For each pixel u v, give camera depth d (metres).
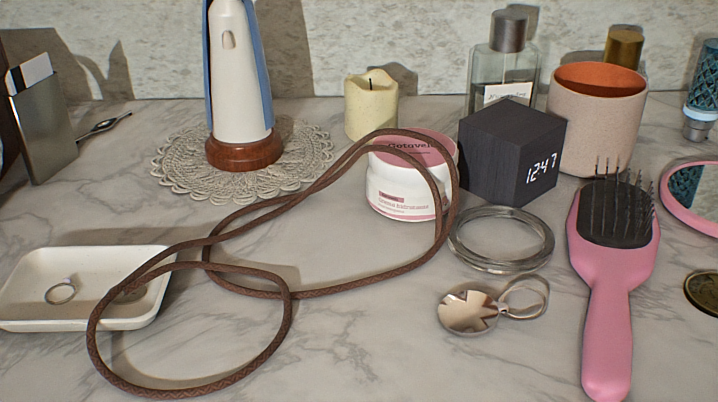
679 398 0.387
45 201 0.566
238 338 0.430
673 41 0.725
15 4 0.691
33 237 0.523
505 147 0.521
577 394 0.390
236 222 0.538
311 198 0.566
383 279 0.473
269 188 0.574
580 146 0.565
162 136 0.661
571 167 0.579
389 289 0.468
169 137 0.653
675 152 0.625
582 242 0.486
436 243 0.495
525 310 0.449
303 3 0.695
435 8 0.701
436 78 0.744
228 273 0.484
